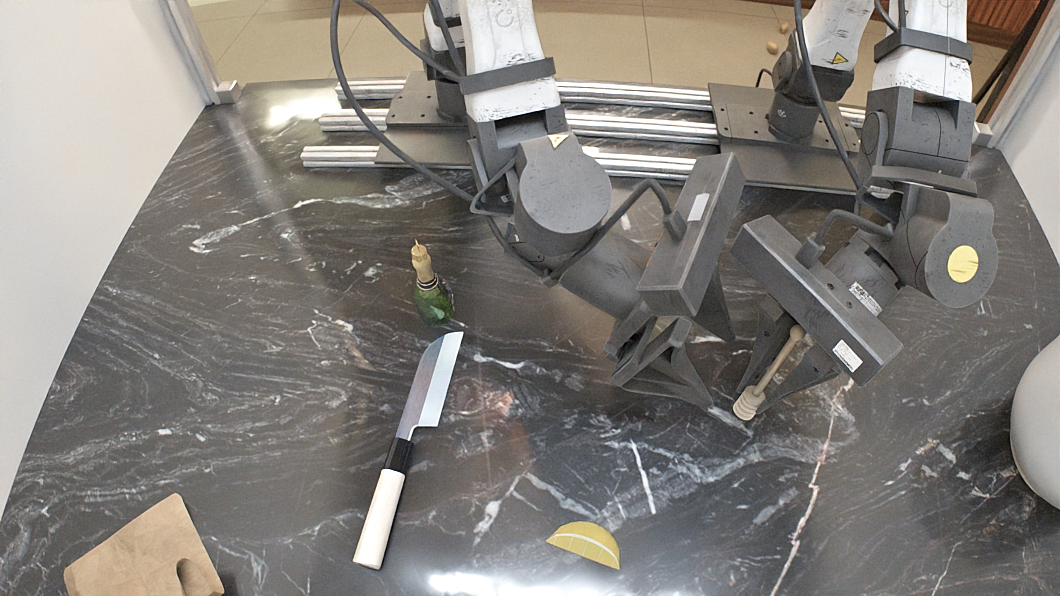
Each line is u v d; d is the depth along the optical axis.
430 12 0.563
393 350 0.572
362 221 0.673
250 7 2.461
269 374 0.557
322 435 0.519
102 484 0.479
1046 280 0.602
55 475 0.480
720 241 0.351
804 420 0.517
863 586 0.421
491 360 0.564
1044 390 0.409
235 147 0.765
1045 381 0.412
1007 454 0.476
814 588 0.425
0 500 0.447
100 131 0.606
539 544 0.461
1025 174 0.690
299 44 2.205
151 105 0.700
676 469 0.496
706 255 0.336
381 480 0.477
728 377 0.547
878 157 0.366
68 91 0.539
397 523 0.472
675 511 0.474
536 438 0.517
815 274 0.334
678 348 0.368
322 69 2.078
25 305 0.504
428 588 0.439
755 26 2.217
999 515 0.441
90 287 0.613
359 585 0.439
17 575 0.411
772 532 0.457
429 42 0.609
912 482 0.472
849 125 0.715
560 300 0.603
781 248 0.345
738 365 0.554
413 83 0.788
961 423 0.502
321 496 0.484
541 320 0.590
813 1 2.293
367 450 0.511
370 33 2.218
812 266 0.336
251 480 0.491
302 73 2.071
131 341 0.579
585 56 2.064
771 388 0.538
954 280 0.306
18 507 0.454
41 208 0.521
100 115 0.601
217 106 0.829
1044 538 0.419
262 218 0.682
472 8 0.374
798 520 0.462
